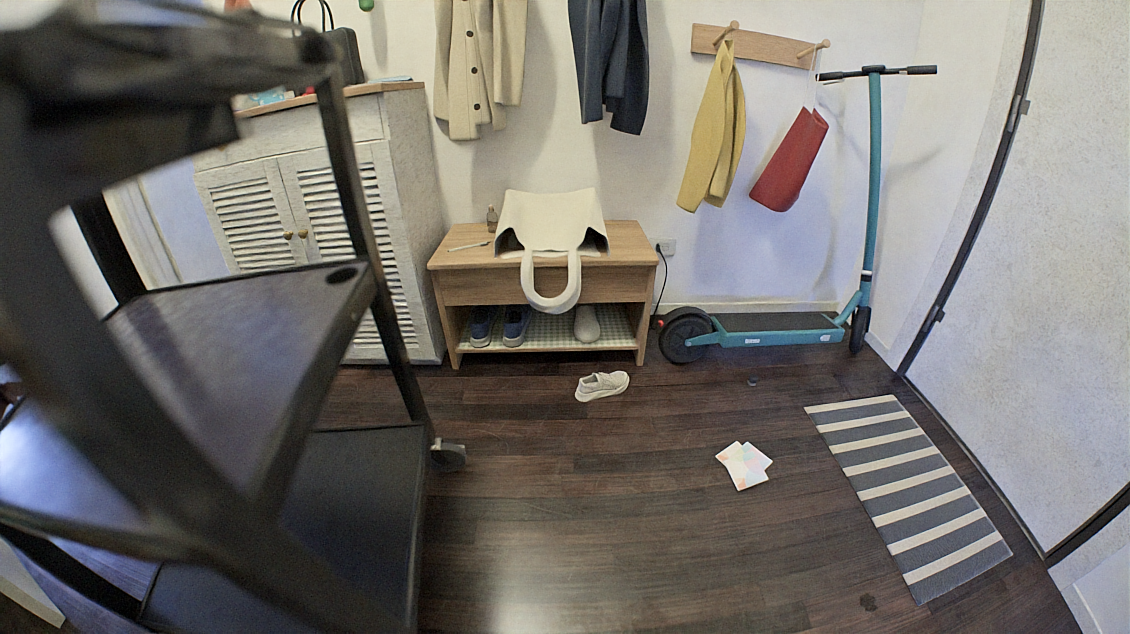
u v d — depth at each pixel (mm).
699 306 1697
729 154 1145
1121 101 356
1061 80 517
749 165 1339
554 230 1267
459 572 789
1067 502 551
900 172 1250
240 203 980
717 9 1026
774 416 1186
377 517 711
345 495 748
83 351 126
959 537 722
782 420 1169
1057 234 635
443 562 807
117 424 144
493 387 1327
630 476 1023
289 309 530
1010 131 728
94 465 140
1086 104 462
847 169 1333
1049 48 520
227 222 1007
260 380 394
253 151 901
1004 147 768
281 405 363
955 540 719
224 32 215
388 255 1108
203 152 274
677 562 809
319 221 1031
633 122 1162
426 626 677
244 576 235
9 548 444
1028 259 742
